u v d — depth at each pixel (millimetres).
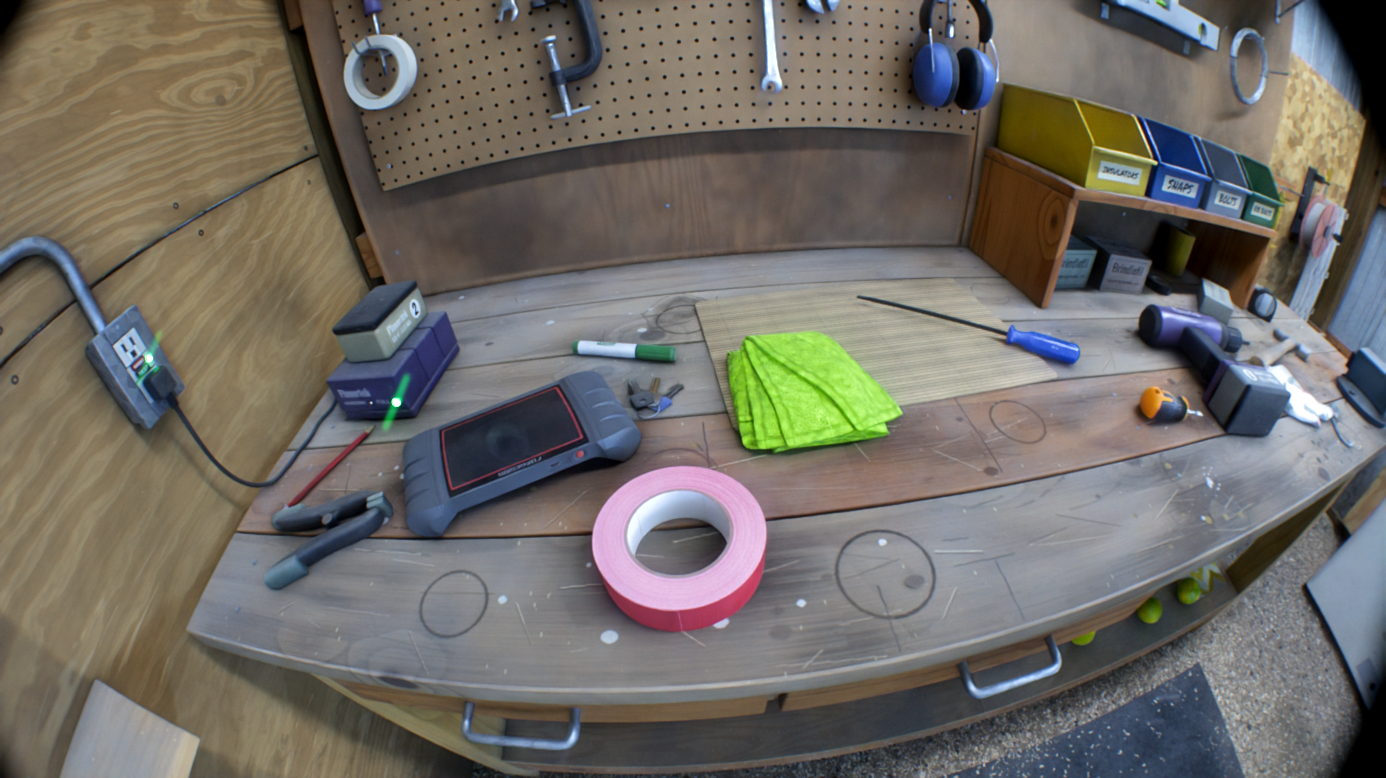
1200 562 275
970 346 542
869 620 312
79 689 188
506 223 755
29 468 189
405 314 552
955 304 622
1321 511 439
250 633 324
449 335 622
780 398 461
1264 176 423
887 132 659
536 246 787
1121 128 468
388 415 544
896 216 754
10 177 137
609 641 323
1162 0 385
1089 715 797
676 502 389
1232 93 454
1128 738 705
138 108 276
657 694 298
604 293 742
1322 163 521
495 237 770
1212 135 534
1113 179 460
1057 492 363
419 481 409
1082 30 484
